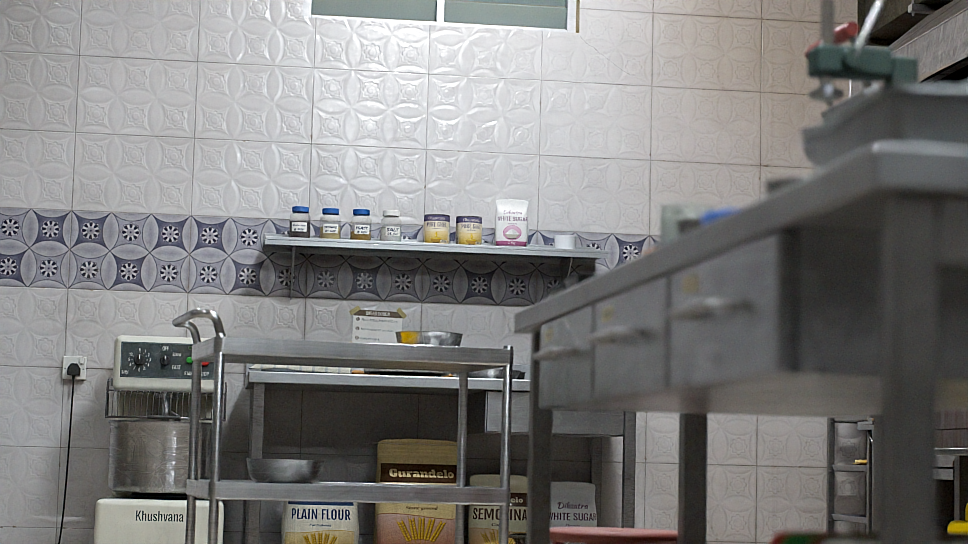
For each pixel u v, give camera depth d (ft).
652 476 24.624
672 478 24.658
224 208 24.193
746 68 25.329
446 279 24.499
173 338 22.262
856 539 6.948
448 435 24.310
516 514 23.422
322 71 24.536
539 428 12.148
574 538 13.058
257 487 15.160
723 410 10.764
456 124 24.712
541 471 12.123
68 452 23.484
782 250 6.616
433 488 15.553
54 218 23.887
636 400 9.506
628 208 24.922
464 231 23.871
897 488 5.648
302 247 24.099
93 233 23.936
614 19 25.142
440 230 23.782
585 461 24.522
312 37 24.561
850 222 6.435
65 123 24.019
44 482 23.561
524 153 24.800
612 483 24.543
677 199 25.025
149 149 24.134
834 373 6.579
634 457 22.342
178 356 22.211
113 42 24.201
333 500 15.322
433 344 16.277
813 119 25.389
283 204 24.302
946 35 19.925
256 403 21.795
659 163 25.038
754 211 6.899
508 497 15.732
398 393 24.057
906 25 24.793
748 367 6.920
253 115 24.358
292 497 15.229
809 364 6.570
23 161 23.902
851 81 22.890
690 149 25.115
